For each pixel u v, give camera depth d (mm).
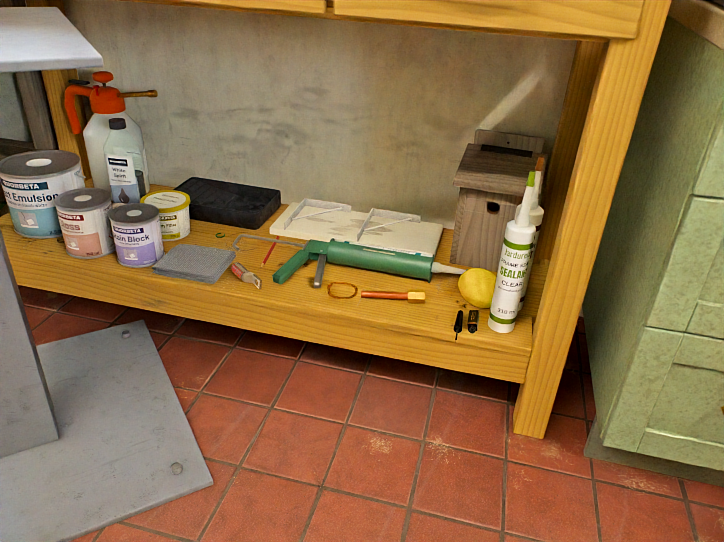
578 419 1216
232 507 997
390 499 1025
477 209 1248
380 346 1159
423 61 1339
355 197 1549
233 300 1191
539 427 1146
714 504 1051
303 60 1406
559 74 1282
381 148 1465
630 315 971
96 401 1179
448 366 1142
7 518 948
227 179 1620
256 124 1518
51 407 1094
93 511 965
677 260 826
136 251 1232
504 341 1087
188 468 1047
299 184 1572
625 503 1042
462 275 1177
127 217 1220
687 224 799
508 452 1130
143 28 1467
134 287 1247
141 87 1548
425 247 1353
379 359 1352
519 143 1288
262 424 1165
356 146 1479
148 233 1227
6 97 1671
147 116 1586
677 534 993
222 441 1121
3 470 1027
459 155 1424
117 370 1261
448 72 1337
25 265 1295
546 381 1089
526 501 1035
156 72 1517
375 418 1191
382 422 1182
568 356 1395
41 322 1419
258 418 1177
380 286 1232
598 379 1115
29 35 771
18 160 1342
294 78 1433
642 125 1112
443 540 962
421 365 1340
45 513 958
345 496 1027
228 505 1000
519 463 1110
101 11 1473
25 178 1267
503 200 1220
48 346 1319
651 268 900
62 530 933
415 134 1426
